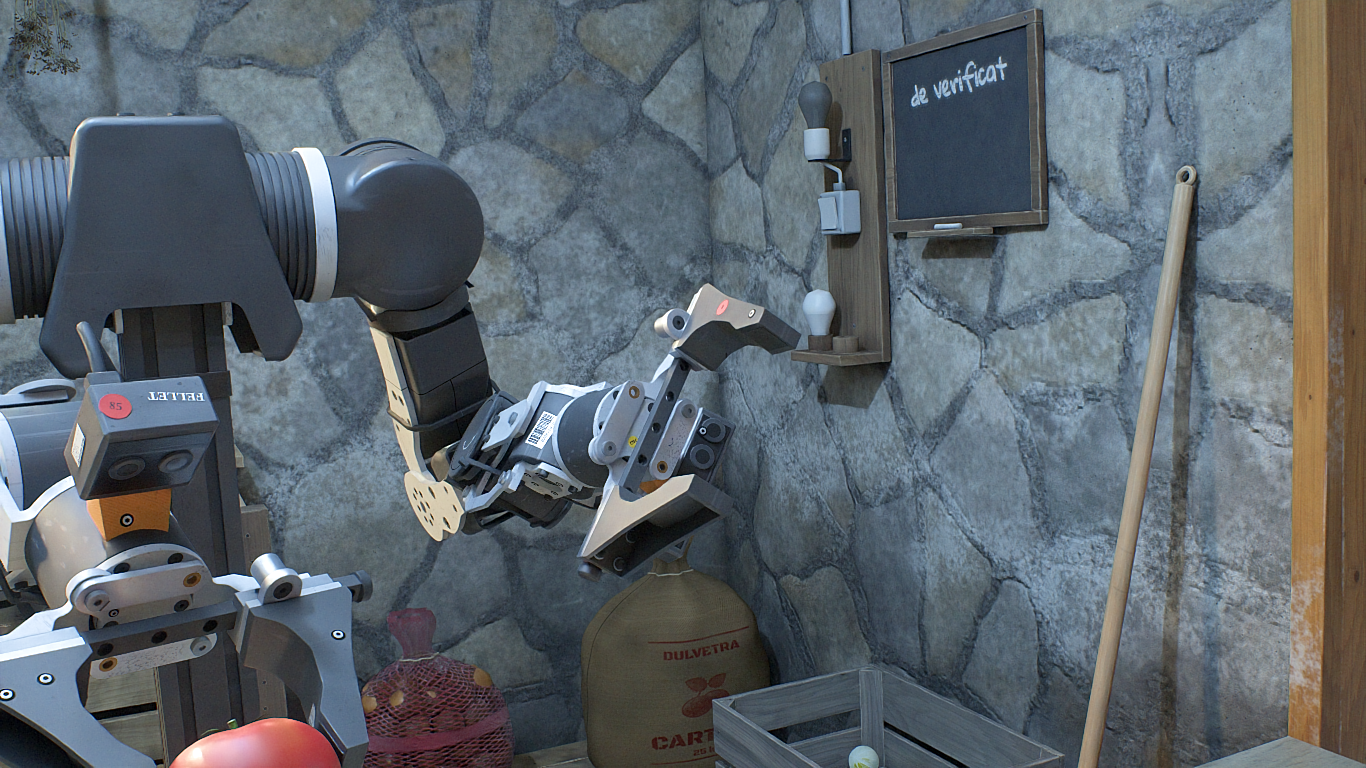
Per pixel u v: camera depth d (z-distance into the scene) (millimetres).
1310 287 1341
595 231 2618
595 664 2401
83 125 707
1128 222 1602
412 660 2242
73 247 707
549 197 2565
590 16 2572
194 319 774
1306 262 1343
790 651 2568
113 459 428
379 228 799
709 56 2650
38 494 486
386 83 2408
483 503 760
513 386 2566
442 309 852
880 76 2073
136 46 2220
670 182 2674
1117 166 1608
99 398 423
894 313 2114
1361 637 1396
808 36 2280
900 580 2168
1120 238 1617
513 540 2599
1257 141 1401
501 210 2526
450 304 856
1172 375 1553
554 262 2584
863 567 2275
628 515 611
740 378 2668
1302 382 1362
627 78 2618
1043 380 1781
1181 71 1496
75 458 438
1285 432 1408
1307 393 1358
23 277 707
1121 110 1592
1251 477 1456
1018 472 1851
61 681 403
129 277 723
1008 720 1929
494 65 2496
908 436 2111
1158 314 1487
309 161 788
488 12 2483
